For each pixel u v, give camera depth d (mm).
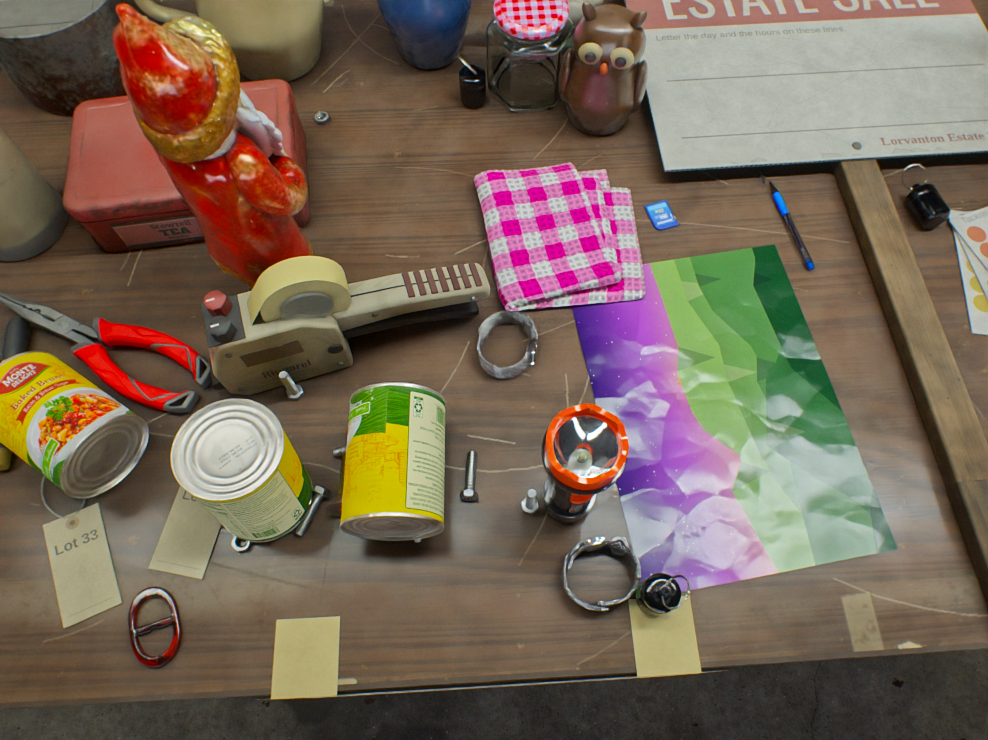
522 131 741
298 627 534
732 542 564
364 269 668
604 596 547
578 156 728
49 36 657
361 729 1164
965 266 676
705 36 772
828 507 577
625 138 739
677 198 707
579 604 539
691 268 672
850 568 558
